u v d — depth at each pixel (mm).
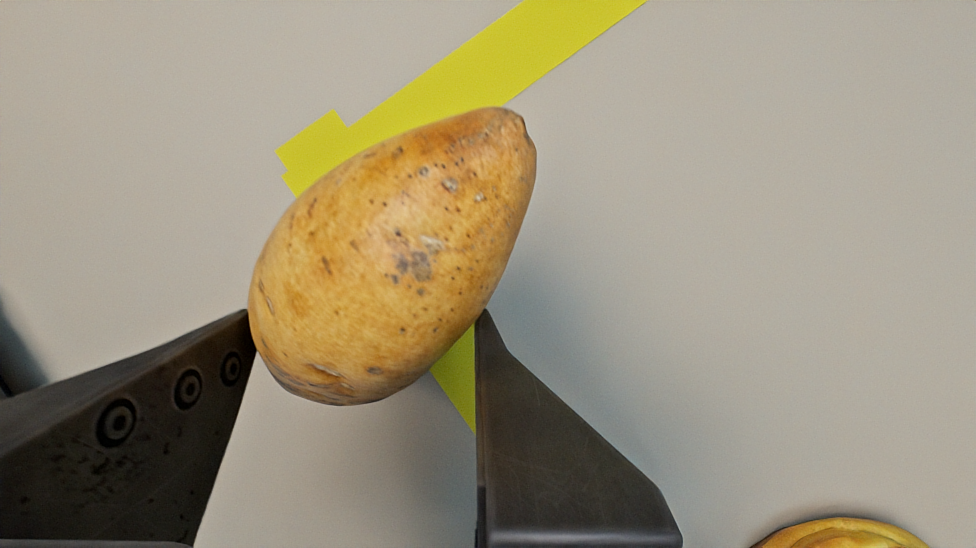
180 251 214
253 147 214
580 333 210
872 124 210
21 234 215
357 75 214
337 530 210
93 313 214
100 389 84
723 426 208
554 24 213
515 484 59
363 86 214
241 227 213
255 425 211
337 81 214
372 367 99
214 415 112
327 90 214
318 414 211
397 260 87
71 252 214
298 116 214
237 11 216
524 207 94
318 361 100
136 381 90
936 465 206
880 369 208
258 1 216
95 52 216
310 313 93
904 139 210
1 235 215
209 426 110
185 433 103
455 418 210
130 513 89
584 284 210
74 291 214
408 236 86
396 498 210
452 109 213
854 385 208
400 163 87
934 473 206
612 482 59
